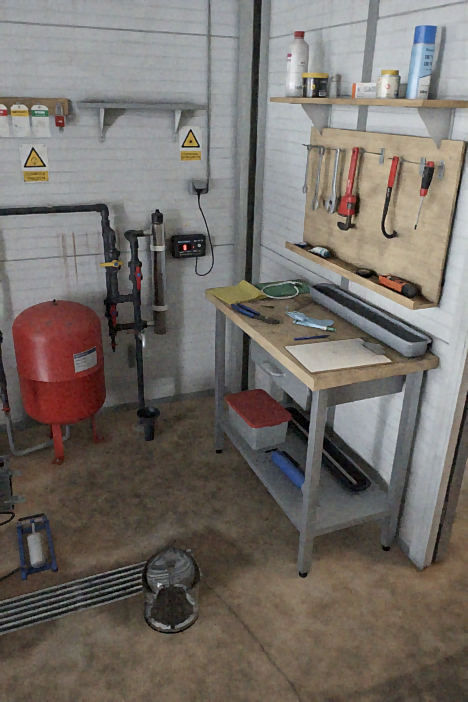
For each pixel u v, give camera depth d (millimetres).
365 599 2071
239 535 2360
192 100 2768
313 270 2651
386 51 1988
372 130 2117
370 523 2445
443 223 1808
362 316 2125
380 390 2016
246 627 1949
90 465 2783
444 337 1915
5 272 2737
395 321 2095
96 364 2681
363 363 1876
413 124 1914
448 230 1797
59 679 1760
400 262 2026
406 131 1950
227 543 2316
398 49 1931
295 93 2276
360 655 1860
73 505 2509
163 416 3226
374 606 2043
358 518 2145
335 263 2326
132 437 3020
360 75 2138
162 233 2857
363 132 2120
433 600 2073
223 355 2683
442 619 1998
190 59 2694
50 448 2909
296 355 1923
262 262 3147
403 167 1944
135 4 2520
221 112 2844
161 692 1729
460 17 1674
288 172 2742
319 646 1888
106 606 2016
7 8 2348
